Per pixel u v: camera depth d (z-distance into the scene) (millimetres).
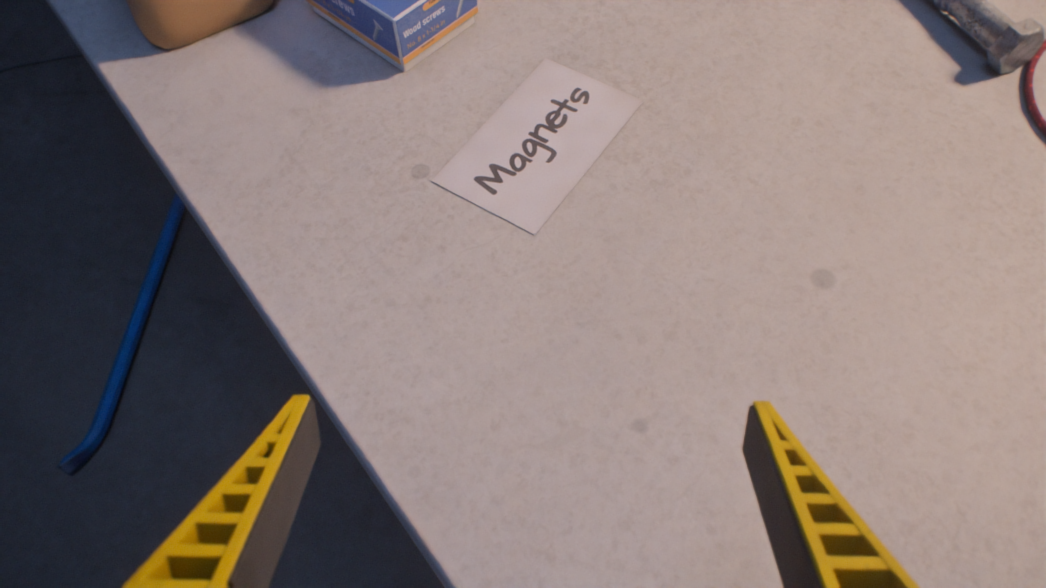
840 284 339
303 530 1034
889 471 295
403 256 353
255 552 158
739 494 292
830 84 401
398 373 323
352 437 309
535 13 437
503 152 383
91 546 1032
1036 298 332
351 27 419
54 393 1151
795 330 328
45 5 1617
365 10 397
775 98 397
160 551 152
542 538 286
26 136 1424
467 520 290
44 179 1369
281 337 334
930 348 321
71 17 447
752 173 372
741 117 391
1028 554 278
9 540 1039
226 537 161
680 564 280
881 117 388
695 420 308
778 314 332
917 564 277
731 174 372
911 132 383
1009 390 311
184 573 154
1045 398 308
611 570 279
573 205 366
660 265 347
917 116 388
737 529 286
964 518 285
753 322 330
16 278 1260
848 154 377
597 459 301
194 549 153
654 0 440
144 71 422
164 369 1166
